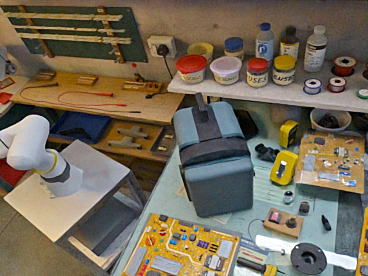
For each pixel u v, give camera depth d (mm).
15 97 1617
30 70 1804
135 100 1461
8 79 1849
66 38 1437
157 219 1088
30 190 1477
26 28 1457
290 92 1069
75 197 1412
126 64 1516
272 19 1105
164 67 1452
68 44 1525
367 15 996
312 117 1241
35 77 1718
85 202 1386
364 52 1094
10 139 1225
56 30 1476
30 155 1140
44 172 1295
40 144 1193
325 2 1005
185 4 1166
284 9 1064
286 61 1040
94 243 1652
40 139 1201
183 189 1177
